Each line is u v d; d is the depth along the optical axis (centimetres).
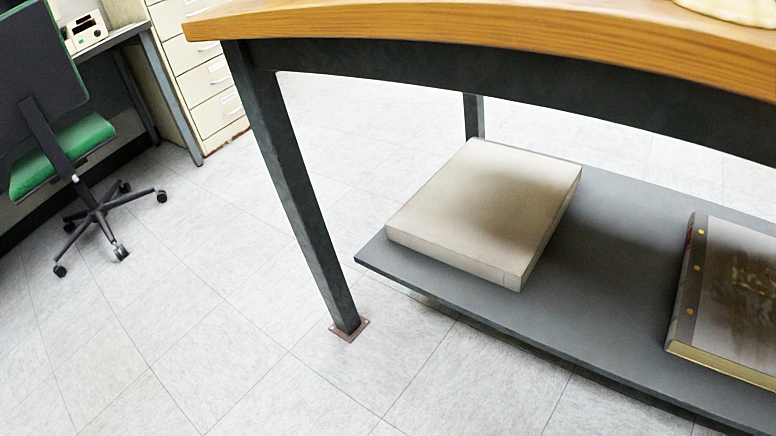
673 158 125.3
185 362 96.3
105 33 132.0
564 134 148.8
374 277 110.0
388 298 103.4
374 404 80.9
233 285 116.6
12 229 160.7
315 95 223.1
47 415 84.4
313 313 103.6
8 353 104.8
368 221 128.9
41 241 160.9
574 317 64.6
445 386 81.4
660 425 62.2
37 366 99.3
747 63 15.0
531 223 78.3
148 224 152.0
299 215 70.9
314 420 79.8
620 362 55.8
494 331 89.7
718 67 16.3
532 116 163.6
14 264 150.0
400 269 81.5
